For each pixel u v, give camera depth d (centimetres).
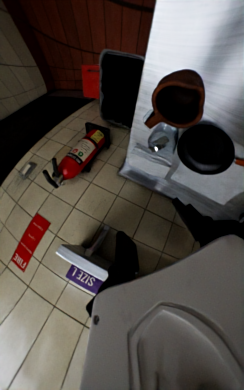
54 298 36.4
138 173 64.2
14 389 28.8
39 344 30.6
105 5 60.3
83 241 49.7
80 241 49.6
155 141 47.2
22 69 84.8
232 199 47.1
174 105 28.6
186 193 61.5
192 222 8.0
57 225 51.5
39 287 37.5
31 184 58.9
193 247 51.5
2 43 76.3
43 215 52.7
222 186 45.9
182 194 61.0
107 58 41.6
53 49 85.6
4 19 76.5
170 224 56.0
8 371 29.5
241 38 16.9
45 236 48.6
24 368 29.5
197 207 58.4
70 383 28.9
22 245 44.7
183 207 9.7
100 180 63.3
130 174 63.5
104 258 47.4
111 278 8.6
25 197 55.4
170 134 41.3
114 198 59.6
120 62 51.5
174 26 17.8
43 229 49.6
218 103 22.3
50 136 75.8
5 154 68.7
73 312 34.7
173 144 44.2
